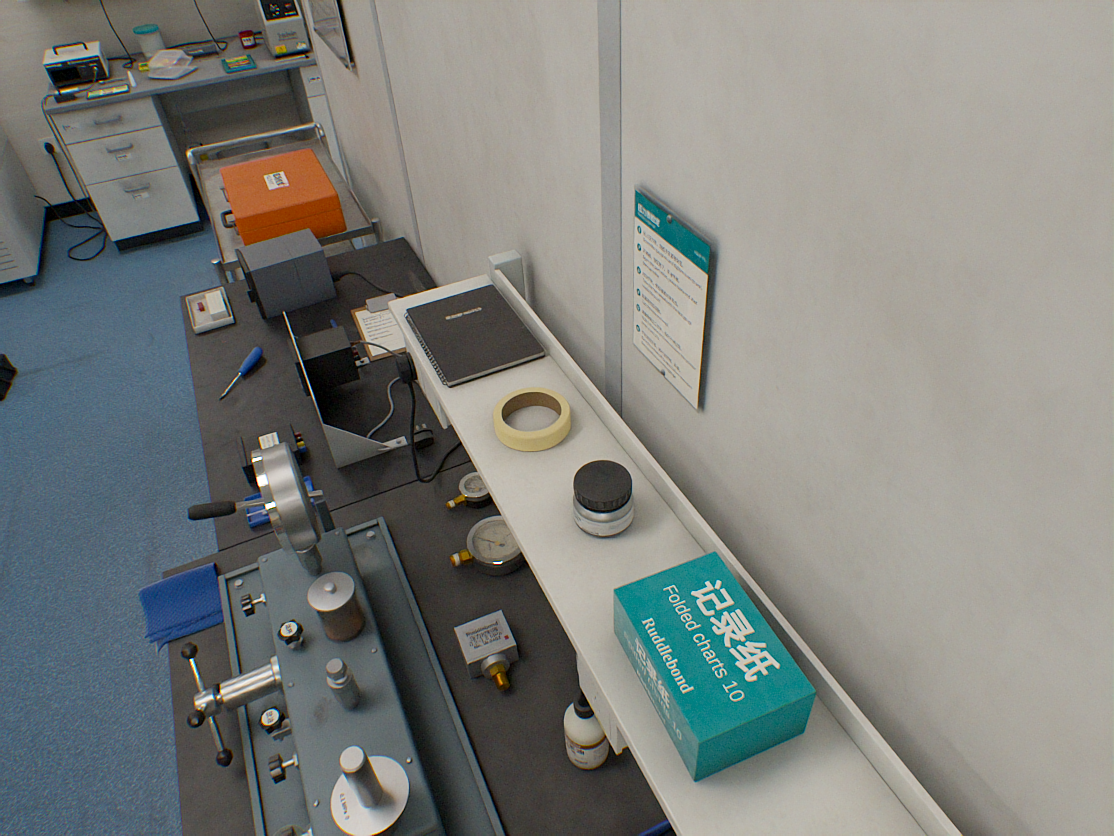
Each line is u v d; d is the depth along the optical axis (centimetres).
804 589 80.5
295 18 390.9
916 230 51.9
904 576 64.7
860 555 69.5
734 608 69.8
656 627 68.8
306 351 165.8
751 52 61.5
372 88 206.2
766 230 67.1
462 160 148.1
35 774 199.8
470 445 98.6
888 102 50.7
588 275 107.9
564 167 103.6
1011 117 43.2
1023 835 61.2
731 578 72.3
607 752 108.1
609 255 98.7
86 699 215.2
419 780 93.5
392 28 165.8
